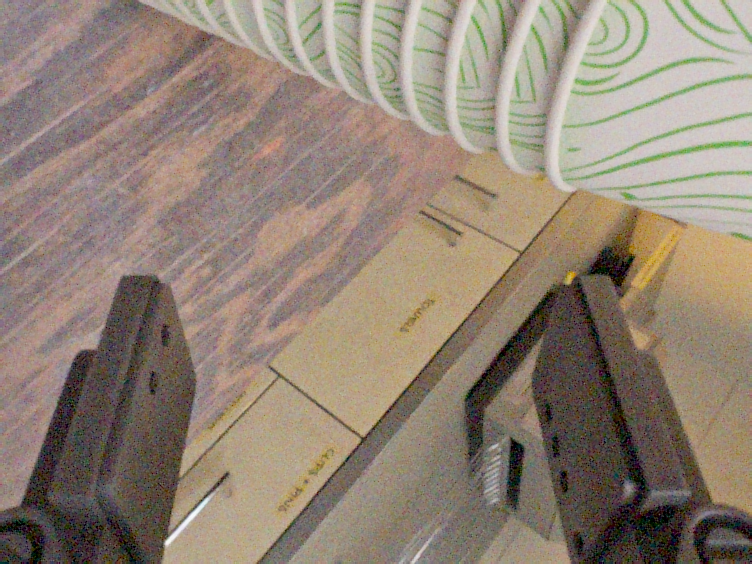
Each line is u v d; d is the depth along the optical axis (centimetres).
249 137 41.2
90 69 31.1
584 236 115.1
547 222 108.3
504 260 105.1
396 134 53.7
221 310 47.2
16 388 36.7
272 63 39.7
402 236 110.9
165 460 10.7
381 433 91.0
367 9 18.8
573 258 116.5
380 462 90.0
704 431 149.1
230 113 39.1
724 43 14.2
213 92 37.4
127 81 32.9
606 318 10.2
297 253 51.0
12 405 37.0
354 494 88.2
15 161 30.5
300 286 53.5
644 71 15.0
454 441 113.9
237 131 40.2
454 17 17.5
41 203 32.5
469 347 96.8
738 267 131.5
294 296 53.5
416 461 102.5
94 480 8.3
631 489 8.5
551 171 18.0
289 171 45.7
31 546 8.0
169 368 11.0
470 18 17.1
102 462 8.6
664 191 16.4
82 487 8.2
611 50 15.3
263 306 50.9
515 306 103.6
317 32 21.0
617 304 10.4
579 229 110.6
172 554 86.0
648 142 15.6
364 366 97.8
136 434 9.3
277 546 84.3
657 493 8.2
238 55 37.5
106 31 30.9
